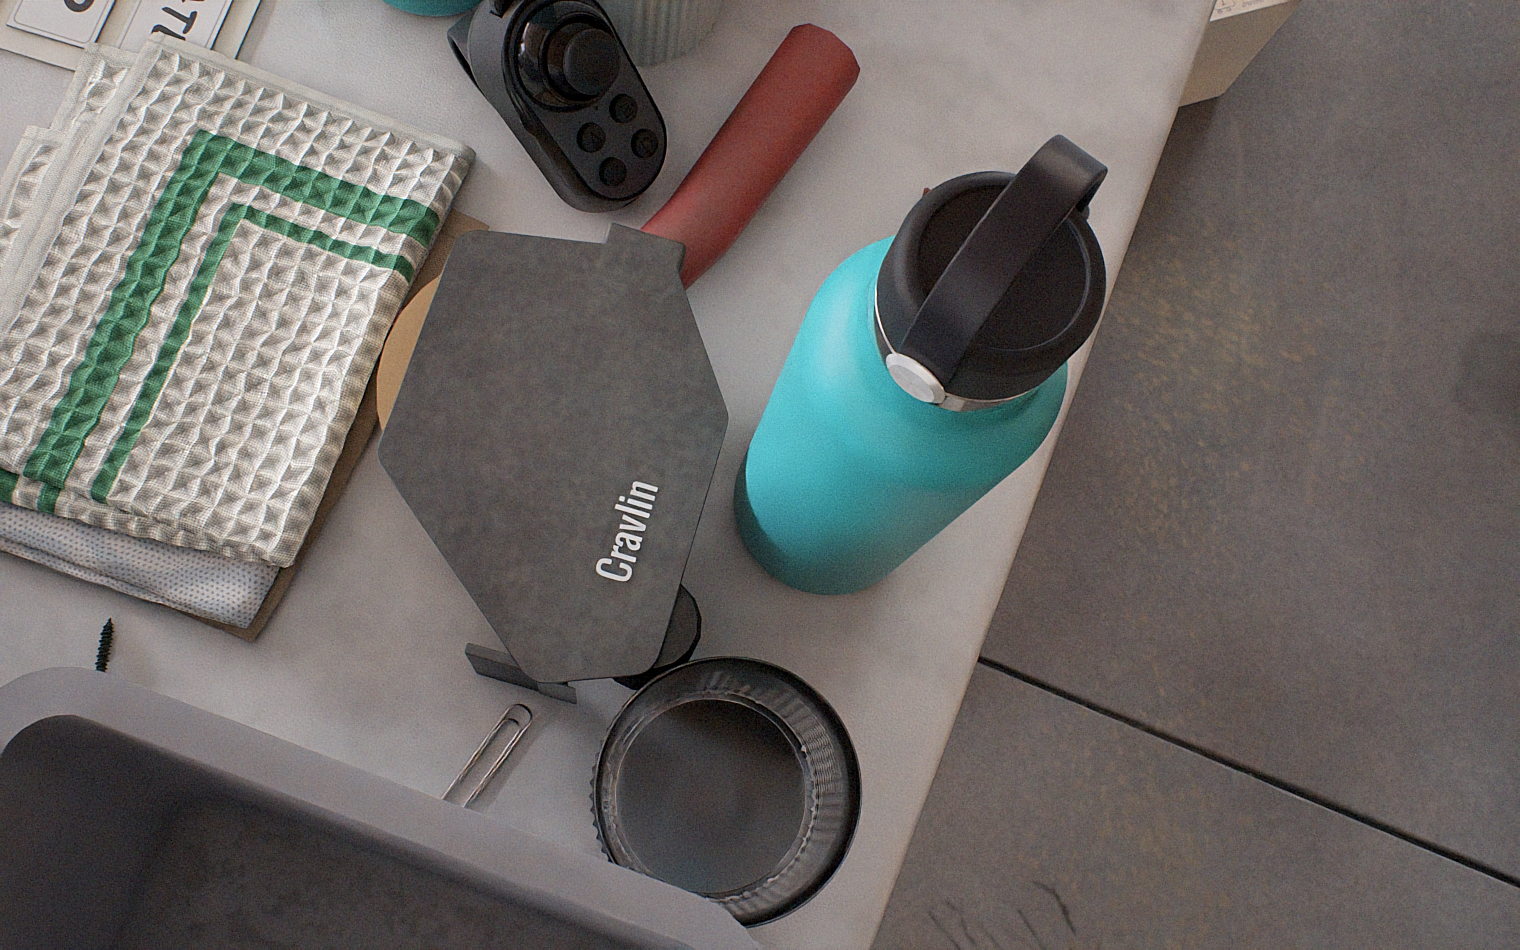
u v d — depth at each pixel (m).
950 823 1.277
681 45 0.593
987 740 1.297
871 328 0.346
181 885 0.503
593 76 0.503
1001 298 0.291
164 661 0.523
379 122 0.575
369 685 0.529
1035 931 1.263
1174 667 1.332
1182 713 1.323
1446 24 1.528
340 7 0.589
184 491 0.520
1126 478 1.369
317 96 0.575
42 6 0.572
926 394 0.323
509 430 0.498
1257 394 1.404
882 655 0.553
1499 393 1.434
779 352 0.576
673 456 0.503
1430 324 1.443
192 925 0.501
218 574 0.521
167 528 0.520
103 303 0.532
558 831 0.525
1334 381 1.417
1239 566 1.362
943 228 0.321
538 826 0.524
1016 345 0.317
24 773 0.393
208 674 0.524
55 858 0.427
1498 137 1.503
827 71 0.563
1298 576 1.366
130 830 0.471
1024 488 0.576
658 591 0.490
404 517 0.545
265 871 0.508
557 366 0.506
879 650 0.553
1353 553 1.378
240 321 0.537
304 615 0.532
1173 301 1.417
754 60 0.605
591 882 0.388
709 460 0.504
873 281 0.348
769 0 0.612
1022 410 0.366
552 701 0.535
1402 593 1.374
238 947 0.501
